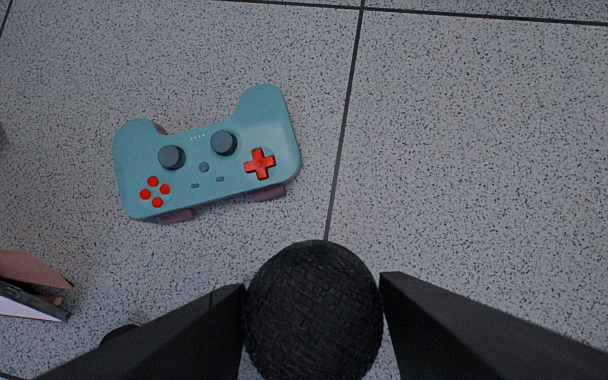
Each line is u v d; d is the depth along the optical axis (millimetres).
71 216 286
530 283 233
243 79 288
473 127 257
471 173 251
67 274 277
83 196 288
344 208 258
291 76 283
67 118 304
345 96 274
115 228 279
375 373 235
